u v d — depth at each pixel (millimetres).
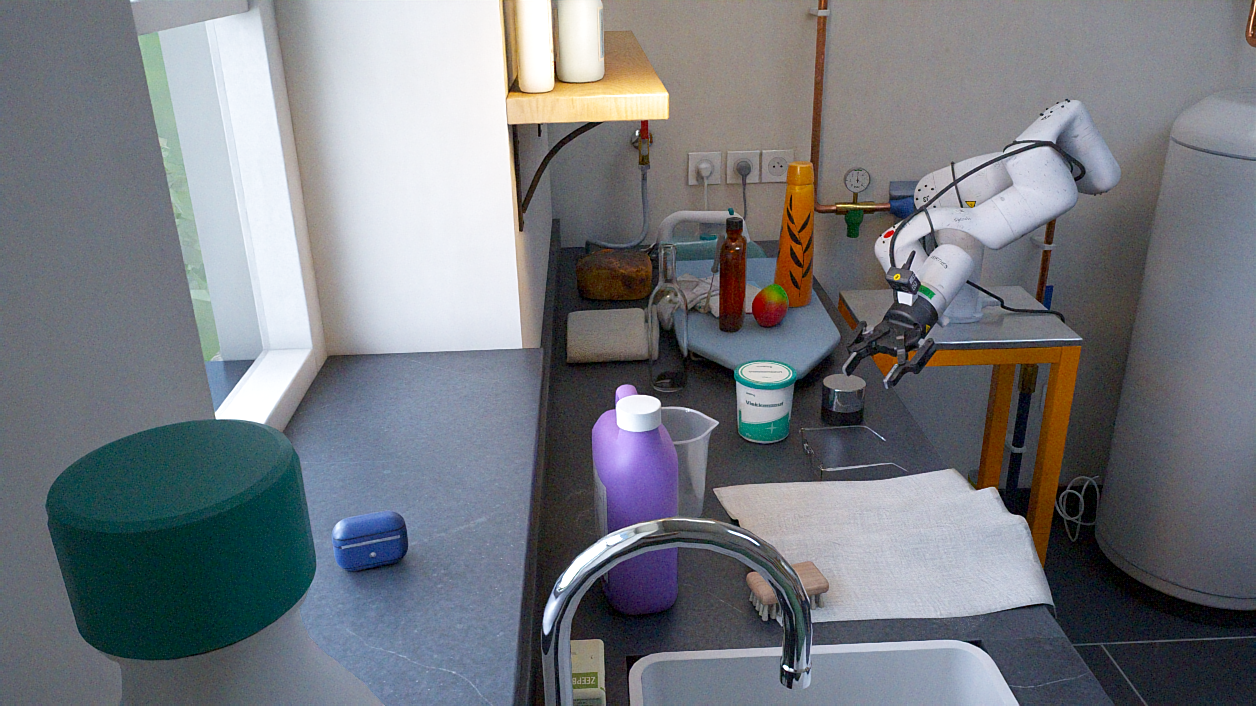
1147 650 2461
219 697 119
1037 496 2091
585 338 1902
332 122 1200
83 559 108
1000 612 1179
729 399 1738
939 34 2443
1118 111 2533
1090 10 2434
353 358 1303
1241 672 2381
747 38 2430
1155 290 2426
